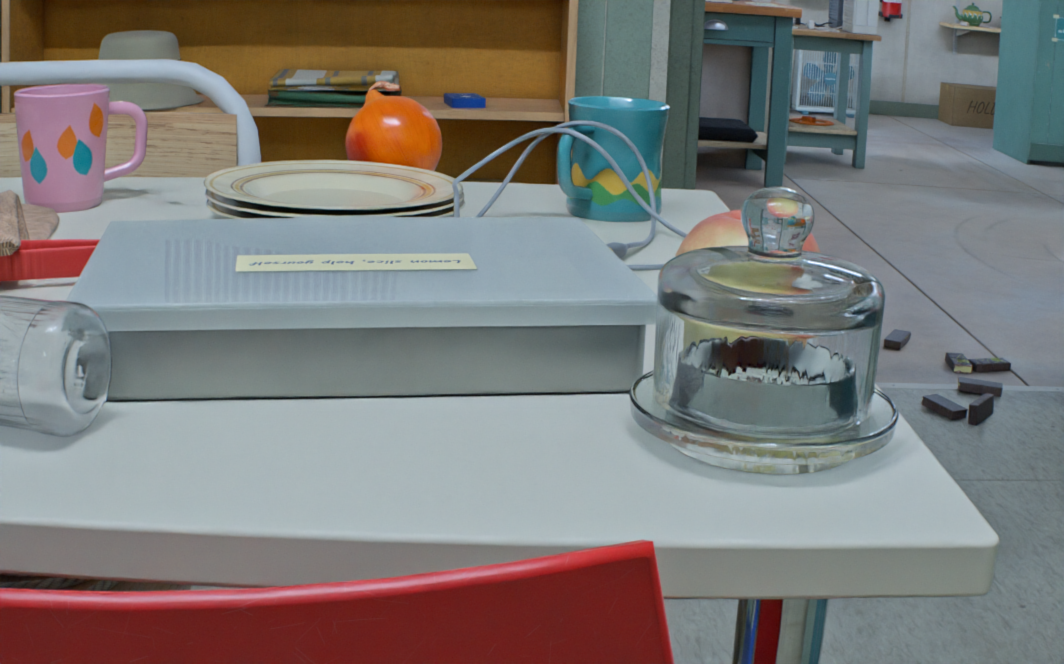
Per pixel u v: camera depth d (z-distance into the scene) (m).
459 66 2.901
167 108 2.649
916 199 5.660
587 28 2.894
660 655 0.372
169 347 0.636
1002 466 2.719
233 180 1.027
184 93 2.709
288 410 0.641
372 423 0.630
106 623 0.323
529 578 0.346
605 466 0.591
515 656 0.355
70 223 1.020
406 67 2.896
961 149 7.288
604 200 1.080
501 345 0.665
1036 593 2.163
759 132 6.065
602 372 0.678
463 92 2.917
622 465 0.593
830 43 6.219
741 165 6.180
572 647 0.360
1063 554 2.311
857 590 0.530
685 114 2.943
